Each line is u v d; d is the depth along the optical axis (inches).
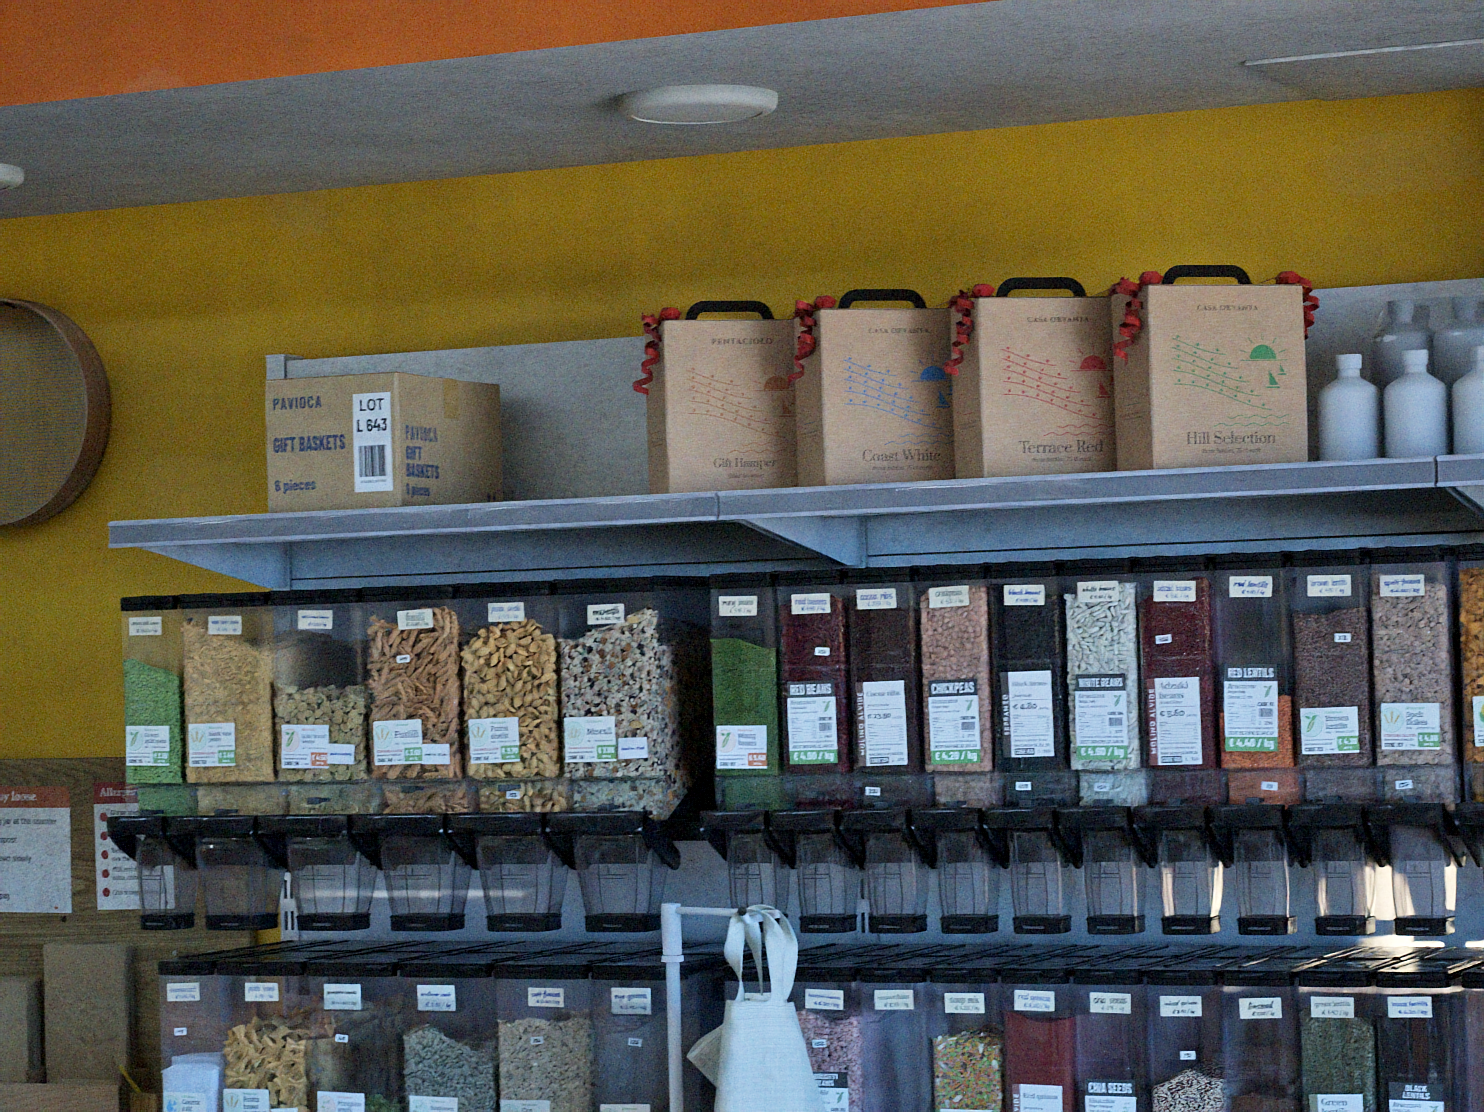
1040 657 193.63
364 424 214.10
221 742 214.09
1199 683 190.05
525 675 206.59
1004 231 218.03
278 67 191.89
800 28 181.63
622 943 222.44
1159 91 205.68
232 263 240.09
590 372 226.35
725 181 225.57
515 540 228.36
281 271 238.55
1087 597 192.35
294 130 210.97
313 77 192.31
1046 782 194.64
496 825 203.97
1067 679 193.07
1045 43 188.26
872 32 183.41
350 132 212.40
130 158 220.45
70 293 245.28
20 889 245.01
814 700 198.67
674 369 205.57
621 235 228.45
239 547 230.22
